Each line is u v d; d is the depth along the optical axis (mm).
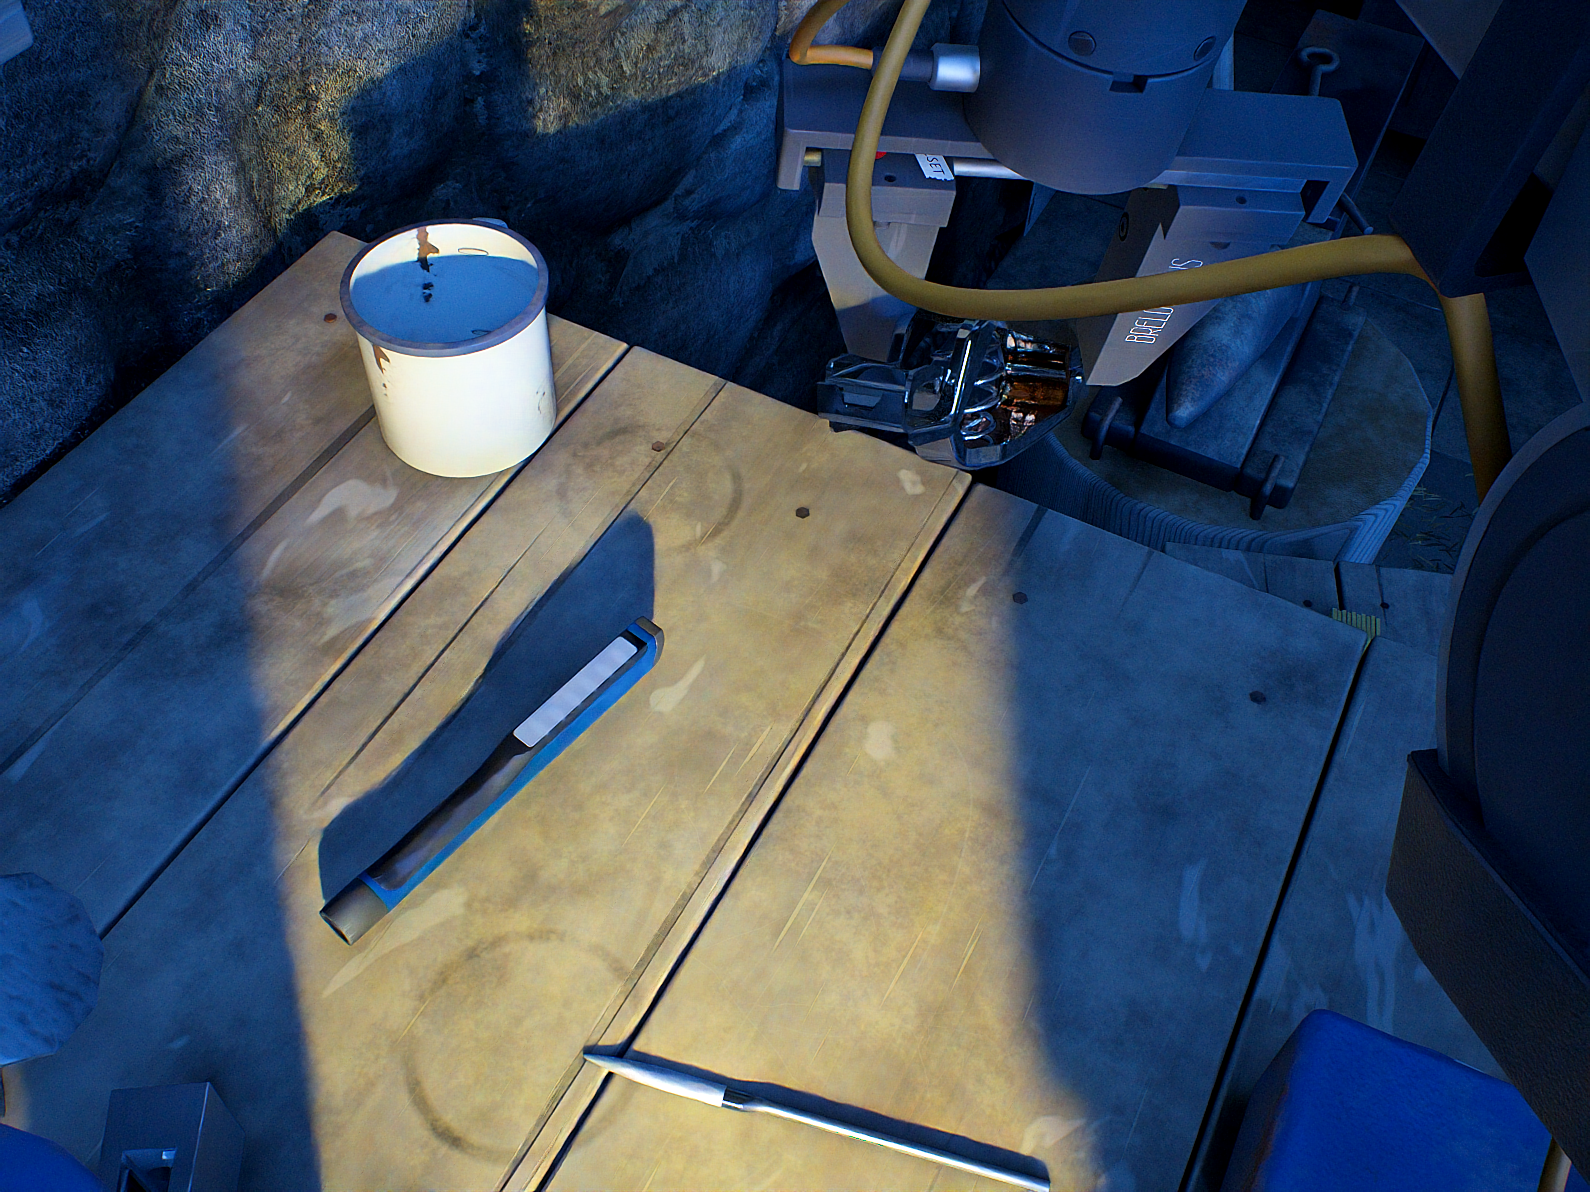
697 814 569
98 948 121
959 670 616
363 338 631
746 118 1247
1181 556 1128
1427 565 1867
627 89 1056
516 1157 485
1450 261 164
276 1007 515
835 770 583
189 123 707
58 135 632
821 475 684
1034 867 559
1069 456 1263
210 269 746
